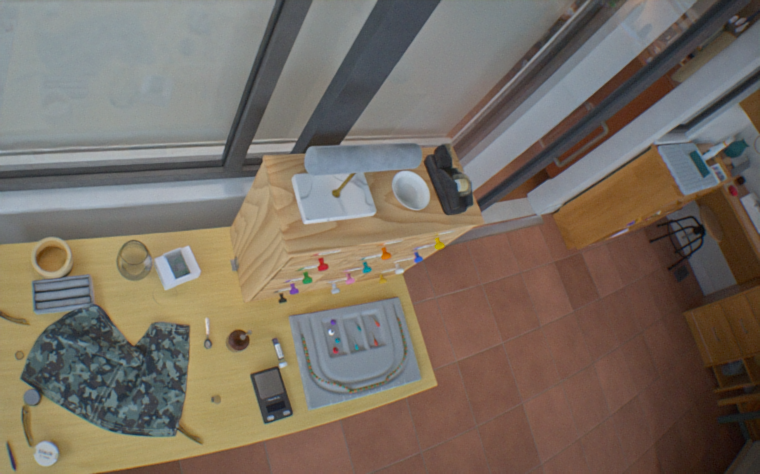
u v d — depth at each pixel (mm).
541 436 1828
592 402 2009
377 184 883
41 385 809
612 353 2228
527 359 2046
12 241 1200
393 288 1198
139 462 793
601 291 2462
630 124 1981
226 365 963
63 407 802
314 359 1018
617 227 2212
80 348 879
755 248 2131
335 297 1135
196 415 883
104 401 837
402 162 720
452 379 1879
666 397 2168
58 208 1045
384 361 1064
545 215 2650
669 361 2334
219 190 1211
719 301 2355
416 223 861
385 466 1589
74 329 891
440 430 1730
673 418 2097
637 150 2028
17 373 807
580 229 2457
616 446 1895
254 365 982
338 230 800
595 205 2355
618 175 2205
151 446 819
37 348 843
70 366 852
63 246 943
